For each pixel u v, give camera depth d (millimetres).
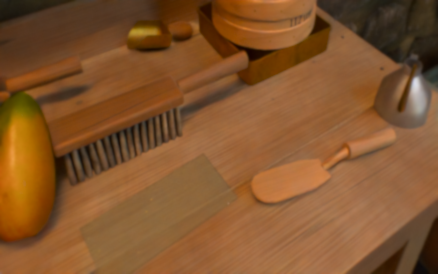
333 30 854
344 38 833
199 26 833
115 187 572
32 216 475
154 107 581
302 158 610
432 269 1197
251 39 711
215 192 567
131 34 791
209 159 608
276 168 576
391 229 527
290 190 550
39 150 490
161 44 782
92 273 485
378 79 741
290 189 551
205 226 529
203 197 561
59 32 728
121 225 530
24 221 468
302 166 585
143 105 581
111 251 505
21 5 722
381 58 785
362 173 590
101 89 720
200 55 791
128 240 515
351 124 660
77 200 557
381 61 779
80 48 764
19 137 472
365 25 1342
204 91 717
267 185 552
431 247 1156
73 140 536
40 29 707
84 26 748
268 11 678
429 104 646
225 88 722
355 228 528
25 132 477
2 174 458
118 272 486
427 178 584
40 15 700
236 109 685
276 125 658
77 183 577
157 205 552
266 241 514
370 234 522
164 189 570
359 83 733
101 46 786
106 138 569
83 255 501
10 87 623
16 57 706
